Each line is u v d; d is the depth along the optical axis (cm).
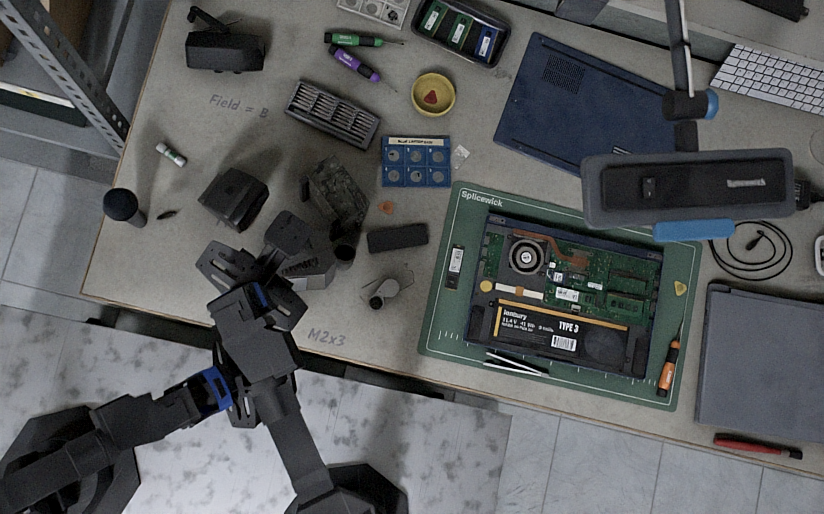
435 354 130.4
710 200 72.1
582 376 133.3
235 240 128.7
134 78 159.0
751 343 135.8
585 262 134.4
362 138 132.8
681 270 138.3
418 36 137.7
